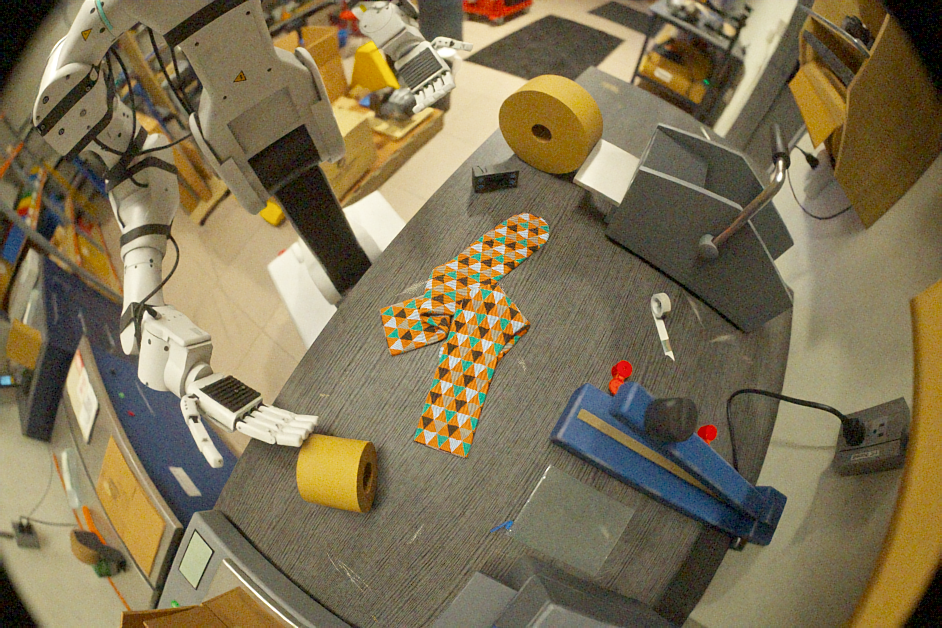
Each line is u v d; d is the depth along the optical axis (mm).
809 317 447
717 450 423
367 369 470
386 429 443
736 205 323
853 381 270
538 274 519
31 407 407
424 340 479
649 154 401
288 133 471
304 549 380
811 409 353
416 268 522
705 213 365
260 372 1372
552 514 404
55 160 1134
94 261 1280
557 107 447
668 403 241
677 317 496
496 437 440
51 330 538
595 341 484
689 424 233
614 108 824
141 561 421
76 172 1486
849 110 184
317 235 696
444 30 2022
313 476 337
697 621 308
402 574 375
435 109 1761
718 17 1610
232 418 324
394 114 1533
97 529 424
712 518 336
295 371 468
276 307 1477
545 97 443
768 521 271
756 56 1127
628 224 478
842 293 352
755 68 1133
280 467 420
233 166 415
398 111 1541
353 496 335
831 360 342
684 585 350
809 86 328
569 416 392
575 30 2508
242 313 1468
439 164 1754
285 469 419
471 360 463
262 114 409
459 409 448
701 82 1857
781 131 246
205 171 1659
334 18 2387
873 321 251
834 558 153
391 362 474
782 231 396
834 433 274
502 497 414
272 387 1351
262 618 250
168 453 735
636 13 3025
